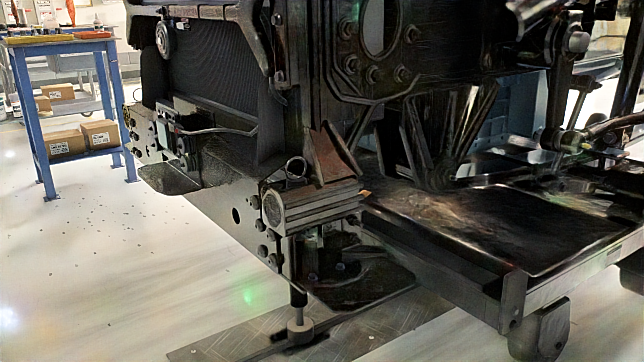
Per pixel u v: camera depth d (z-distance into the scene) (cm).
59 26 431.1
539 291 133.3
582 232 158.1
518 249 149.1
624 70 148.0
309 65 93.1
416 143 111.6
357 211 99.1
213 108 137.6
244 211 105.3
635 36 144.3
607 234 156.3
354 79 100.0
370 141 176.8
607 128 126.2
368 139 177.1
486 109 119.9
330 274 96.8
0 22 642.3
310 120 96.6
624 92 148.4
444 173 114.6
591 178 174.4
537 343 142.7
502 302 122.7
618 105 150.0
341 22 94.0
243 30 92.4
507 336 150.2
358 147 235.4
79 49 290.6
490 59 119.7
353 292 90.8
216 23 130.2
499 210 175.5
